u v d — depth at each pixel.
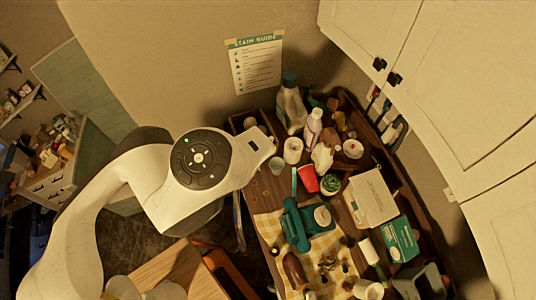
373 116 0.975
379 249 0.692
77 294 0.146
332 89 1.068
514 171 0.179
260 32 0.643
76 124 1.178
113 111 1.412
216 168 0.201
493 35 0.154
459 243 0.570
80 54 0.881
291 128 0.904
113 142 1.689
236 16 0.558
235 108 0.943
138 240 1.592
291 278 0.614
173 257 0.825
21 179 0.878
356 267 0.663
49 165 0.947
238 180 0.247
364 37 0.459
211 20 0.540
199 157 0.203
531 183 0.146
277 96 0.889
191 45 0.590
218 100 0.859
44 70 0.773
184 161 0.203
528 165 0.151
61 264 0.146
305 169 0.794
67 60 0.848
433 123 0.351
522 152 0.160
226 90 0.827
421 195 0.774
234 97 0.880
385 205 0.642
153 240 1.604
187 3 0.460
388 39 0.378
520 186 0.168
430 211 0.730
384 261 0.666
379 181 0.689
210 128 0.219
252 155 0.344
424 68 0.325
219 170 0.202
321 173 0.823
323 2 0.563
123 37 0.452
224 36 0.609
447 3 0.201
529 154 0.147
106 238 1.567
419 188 0.779
